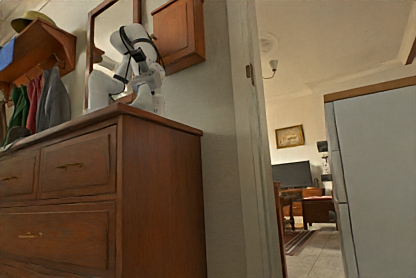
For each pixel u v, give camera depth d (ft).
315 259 5.959
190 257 2.805
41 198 2.885
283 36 11.149
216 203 3.150
